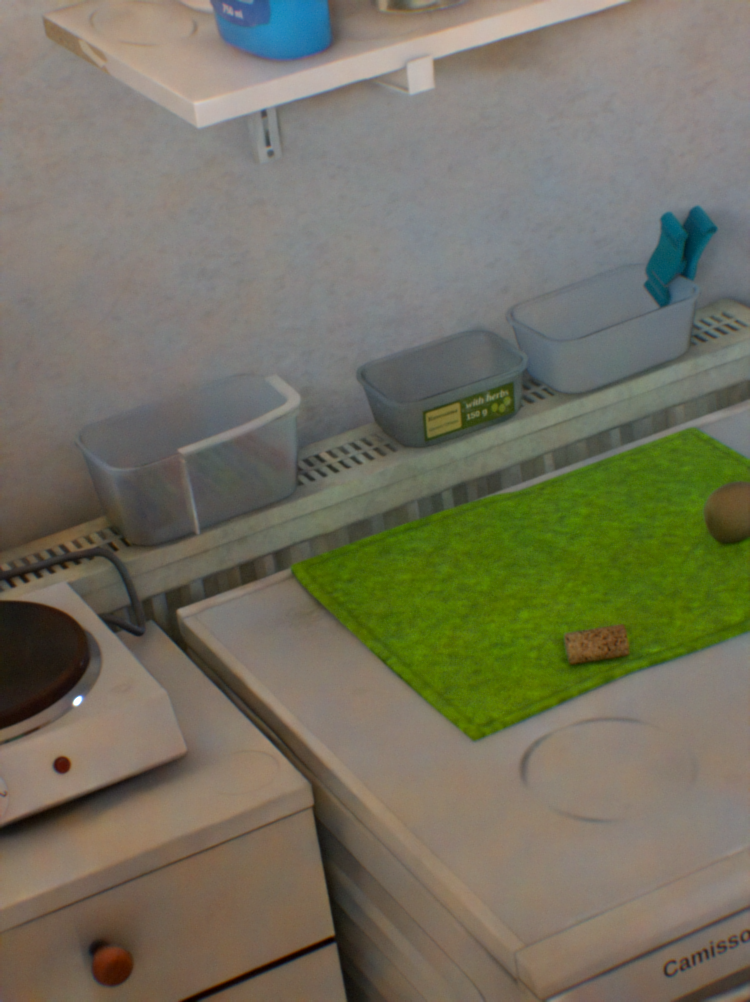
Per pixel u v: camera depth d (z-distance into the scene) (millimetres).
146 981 1768
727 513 1947
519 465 2133
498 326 2188
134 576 1991
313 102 2024
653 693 1810
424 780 1752
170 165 1986
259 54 1705
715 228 2141
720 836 1648
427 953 1738
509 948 1576
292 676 1898
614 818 1682
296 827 1778
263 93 1664
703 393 2187
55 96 1920
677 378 2164
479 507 2082
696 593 1916
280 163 2030
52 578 1971
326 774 1793
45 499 2046
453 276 2147
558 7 1743
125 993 1763
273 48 1692
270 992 1823
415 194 2099
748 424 2161
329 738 1816
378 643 1915
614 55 2138
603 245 2207
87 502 2065
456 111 2088
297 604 1993
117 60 1752
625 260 2224
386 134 2065
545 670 1849
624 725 1778
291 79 1669
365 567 2021
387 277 2117
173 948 1768
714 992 1654
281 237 2056
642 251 2228
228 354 2074
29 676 1791
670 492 2063
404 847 1692
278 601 2002
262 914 1793
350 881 1840
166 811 1758
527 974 1562
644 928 1584
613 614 1906
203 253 2029
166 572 2003
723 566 1947
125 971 1712
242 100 1658
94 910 1724
